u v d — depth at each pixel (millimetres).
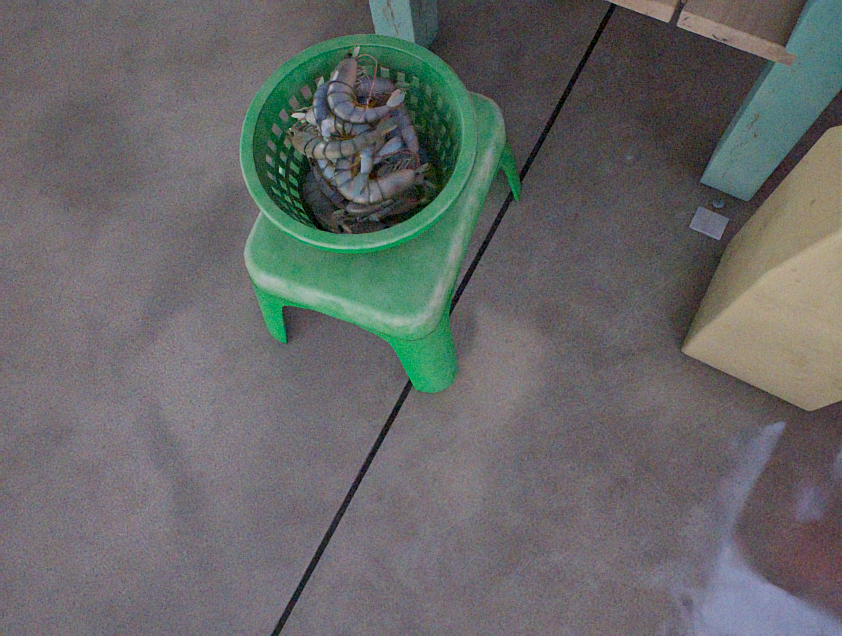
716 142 940
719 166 875
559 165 951
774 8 682
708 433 835
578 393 862
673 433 838
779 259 599
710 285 867
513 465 845
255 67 1041
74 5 1105
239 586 834
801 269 583
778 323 670
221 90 1035
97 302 956
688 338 837
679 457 830
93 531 868
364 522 842
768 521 801
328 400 888
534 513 827
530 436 853
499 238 929
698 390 850
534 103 982
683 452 831
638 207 924
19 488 892
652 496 820
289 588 828
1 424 918
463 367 884
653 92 970
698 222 906
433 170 740
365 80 650
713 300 794
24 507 884
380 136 617
